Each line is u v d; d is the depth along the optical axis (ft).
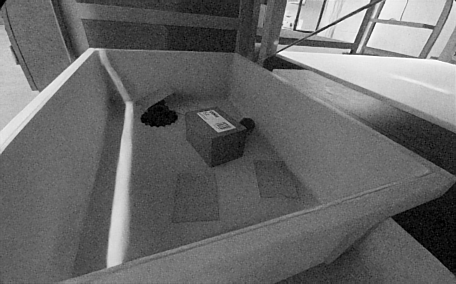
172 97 1.769
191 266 0.288
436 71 2.524
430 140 2.576
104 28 1.794
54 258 0.575
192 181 0.983
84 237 0.712
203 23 1.784
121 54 1.457
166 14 1.649
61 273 0.596
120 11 1.533
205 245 0.318
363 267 0.734
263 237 0.337
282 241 0.336
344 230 0.414
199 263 0.293
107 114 1.440
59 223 0.630
